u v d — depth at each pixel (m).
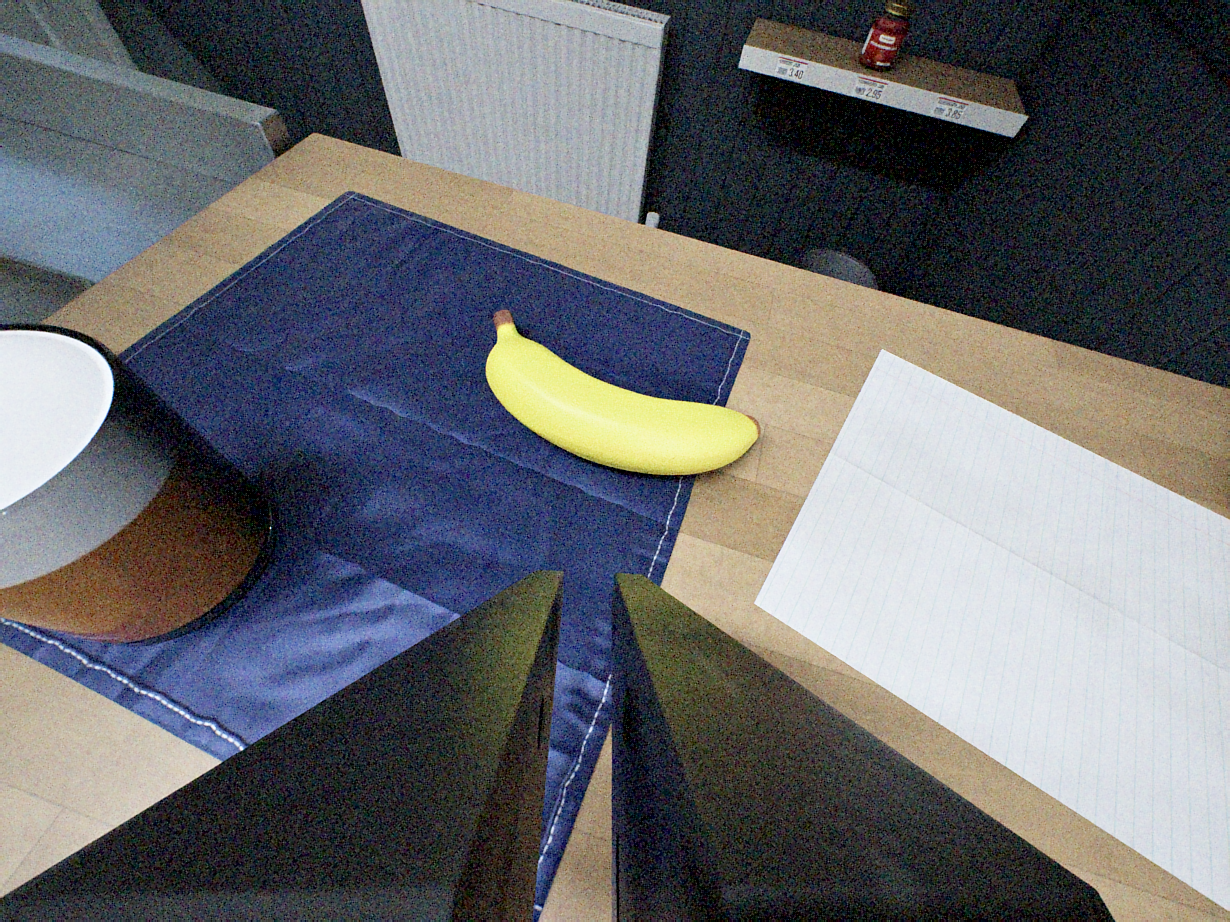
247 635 0.198
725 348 0.317
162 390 0.255
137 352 0.265
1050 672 0.227
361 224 0.343
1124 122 0.759
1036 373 0.339
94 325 0.273
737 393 0.298
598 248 0.359
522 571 0.225
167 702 0.183
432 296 0.313
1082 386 0.337
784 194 1.447
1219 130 0.598
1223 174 0.576
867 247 1.500
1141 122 0.724
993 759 0.205
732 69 1.245
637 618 0.074
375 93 1.556
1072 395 0.331
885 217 1.418
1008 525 0.268
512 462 0.255
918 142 1.255
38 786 0.168
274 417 0.253
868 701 0.212
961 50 1.098
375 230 0.341
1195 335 0.548
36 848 0.159
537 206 0.379
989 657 0.228
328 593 0.210
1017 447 0.300
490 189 0.384
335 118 1.664
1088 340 0.697
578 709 0.197
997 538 0.263
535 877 0.076
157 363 0.263
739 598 0.230
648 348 0.309
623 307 0.327
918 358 0.333
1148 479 0.298
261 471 0.237
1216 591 0.260
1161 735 0.218
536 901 0.165
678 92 1.318
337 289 0.307
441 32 1.276
